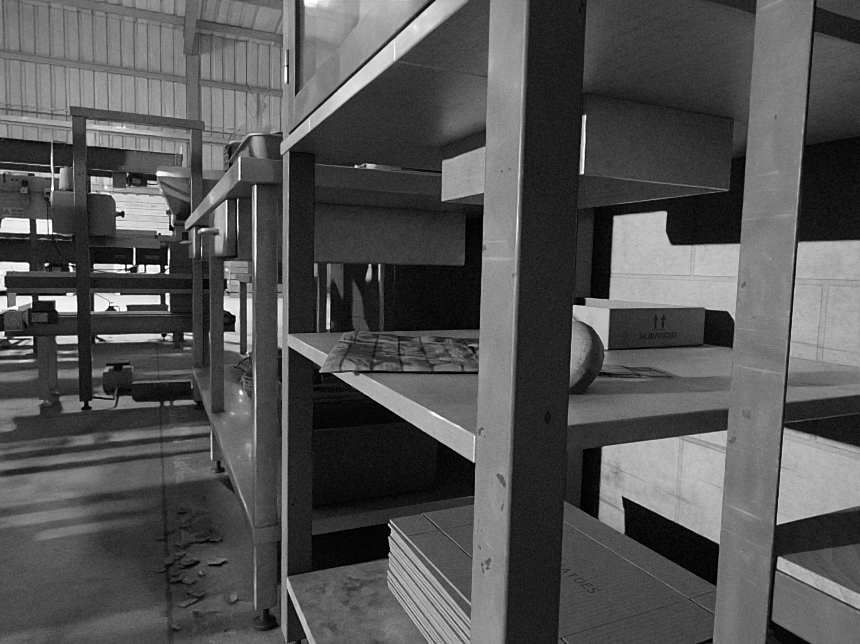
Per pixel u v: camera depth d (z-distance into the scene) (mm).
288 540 1003
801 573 336
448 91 607
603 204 890
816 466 832
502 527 374
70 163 4771
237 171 1023
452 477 1386
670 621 711
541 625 387
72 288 2828
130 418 2594
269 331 1075
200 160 2825
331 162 1117
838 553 354
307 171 962
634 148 631
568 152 363
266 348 1075
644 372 660
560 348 374
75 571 1314
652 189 803
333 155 977
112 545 1438
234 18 12370
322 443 1183
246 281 3074
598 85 576
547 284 365
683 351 867
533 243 359
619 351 850
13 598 1204
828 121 688
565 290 371
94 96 12248
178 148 12966
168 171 2894
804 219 843
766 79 346
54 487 1793
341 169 1078
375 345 825
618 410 488
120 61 12371
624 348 872
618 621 708
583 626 697
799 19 328
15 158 4619
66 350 4470
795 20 330
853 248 784
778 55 339
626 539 926
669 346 913
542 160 356
